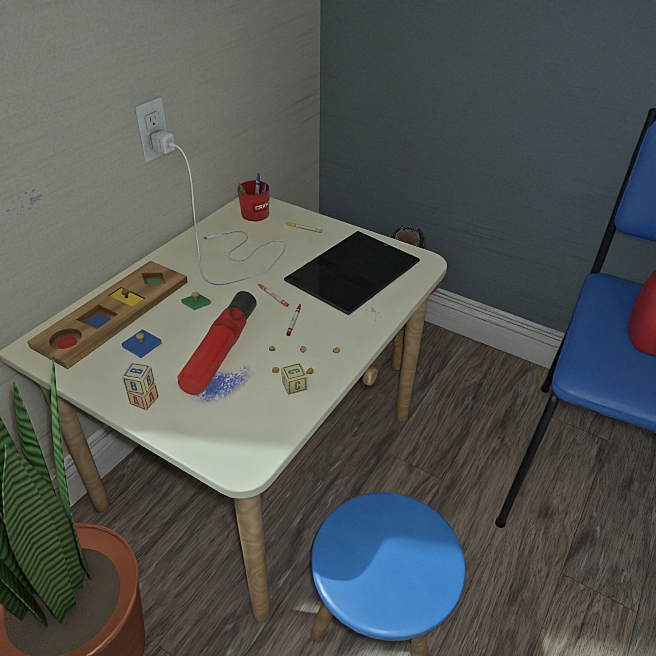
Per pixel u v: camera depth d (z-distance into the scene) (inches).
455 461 59.68
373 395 66.17
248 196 53.73
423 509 42.88
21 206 40.38
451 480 57.98
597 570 51.37
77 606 39.94
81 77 40.72
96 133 43.36
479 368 69.64
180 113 49.65
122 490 56.52
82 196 44.31
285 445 36.23
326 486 57.23
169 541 52.71
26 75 37.43
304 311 45.83
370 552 40.34
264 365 41.35
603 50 49.53
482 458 60.01
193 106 50.62
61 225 43.66
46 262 43.71
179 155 51.30
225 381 40.11
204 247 52.18
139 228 50.40
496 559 51.96
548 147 56.24
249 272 49.51
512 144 57.91
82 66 40.49
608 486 57.77
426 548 40.63
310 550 52.30
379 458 59.79
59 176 42.04
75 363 41.08
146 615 47.89
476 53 55.05
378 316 45.53
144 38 43.93
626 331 47.05
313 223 55.47
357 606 37.60
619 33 48.28
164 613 48.03
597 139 53.56
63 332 43.01
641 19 46.99
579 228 58.95
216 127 53.99
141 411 38.05
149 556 51.63
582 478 58.42
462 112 58.82
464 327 72.83
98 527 43.17
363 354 42.35
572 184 56.95
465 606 48.86
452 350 71.87
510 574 50.97
